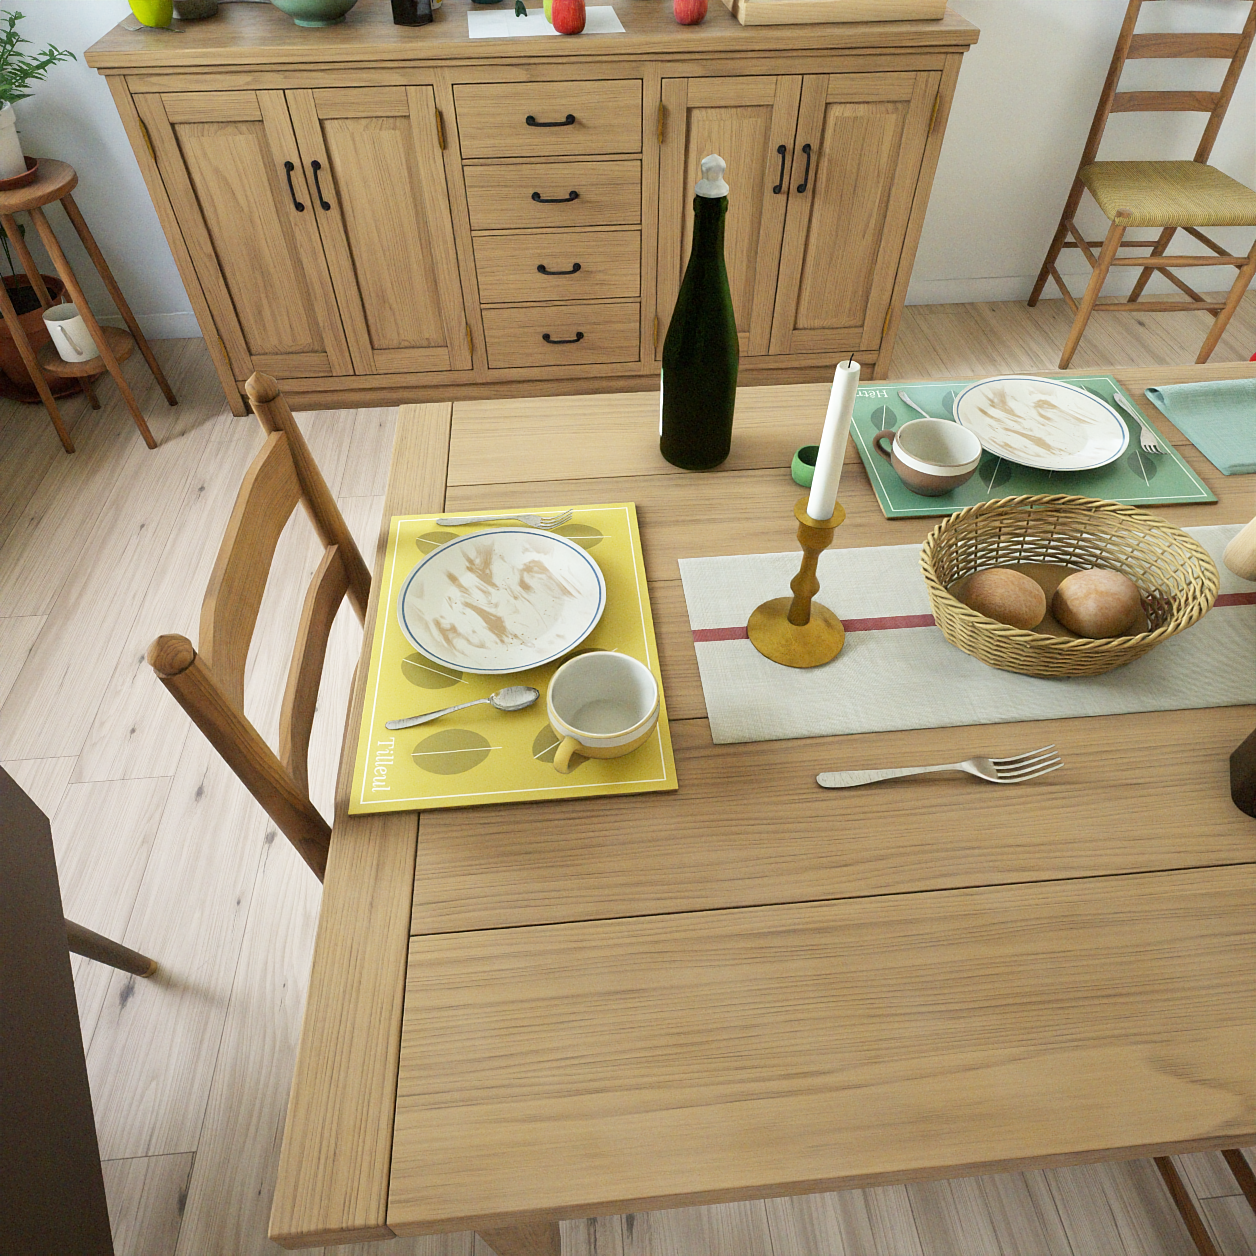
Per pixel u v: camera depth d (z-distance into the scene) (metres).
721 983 0.622
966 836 0.702
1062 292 2.635
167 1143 1.218
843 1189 0.567
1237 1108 0.566
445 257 2.184
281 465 0.830
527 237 2.167
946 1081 0.577
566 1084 0.577
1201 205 2.326
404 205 2.089
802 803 0.723
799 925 0.651
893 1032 0.599
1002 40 2.374
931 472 0.946
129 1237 1.144
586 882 0.675
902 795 0.729
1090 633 0.828
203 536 2.103
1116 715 0.785
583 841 0.700
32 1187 0.726
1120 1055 0.588
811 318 2.394
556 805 0.722
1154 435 1.075
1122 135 2.581
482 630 0.843
